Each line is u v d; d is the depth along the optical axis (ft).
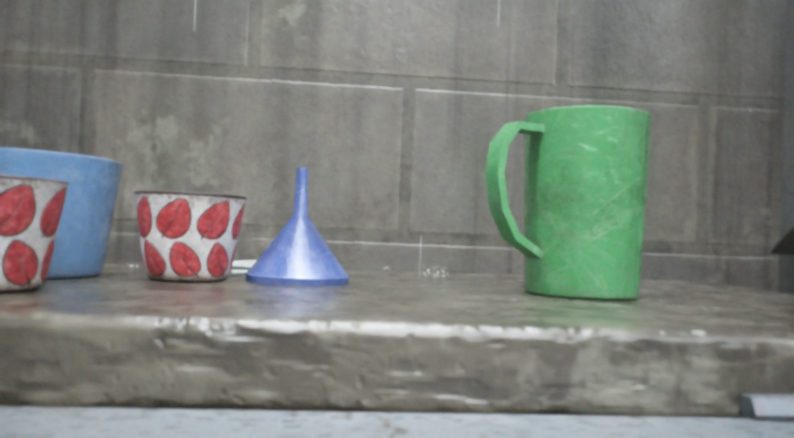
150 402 1.041
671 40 2.810
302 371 1.063
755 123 2.839
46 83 2.578
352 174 2.681
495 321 1.153
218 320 1.063
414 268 2.699
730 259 2.822
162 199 1.615
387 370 1.075
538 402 1.097
